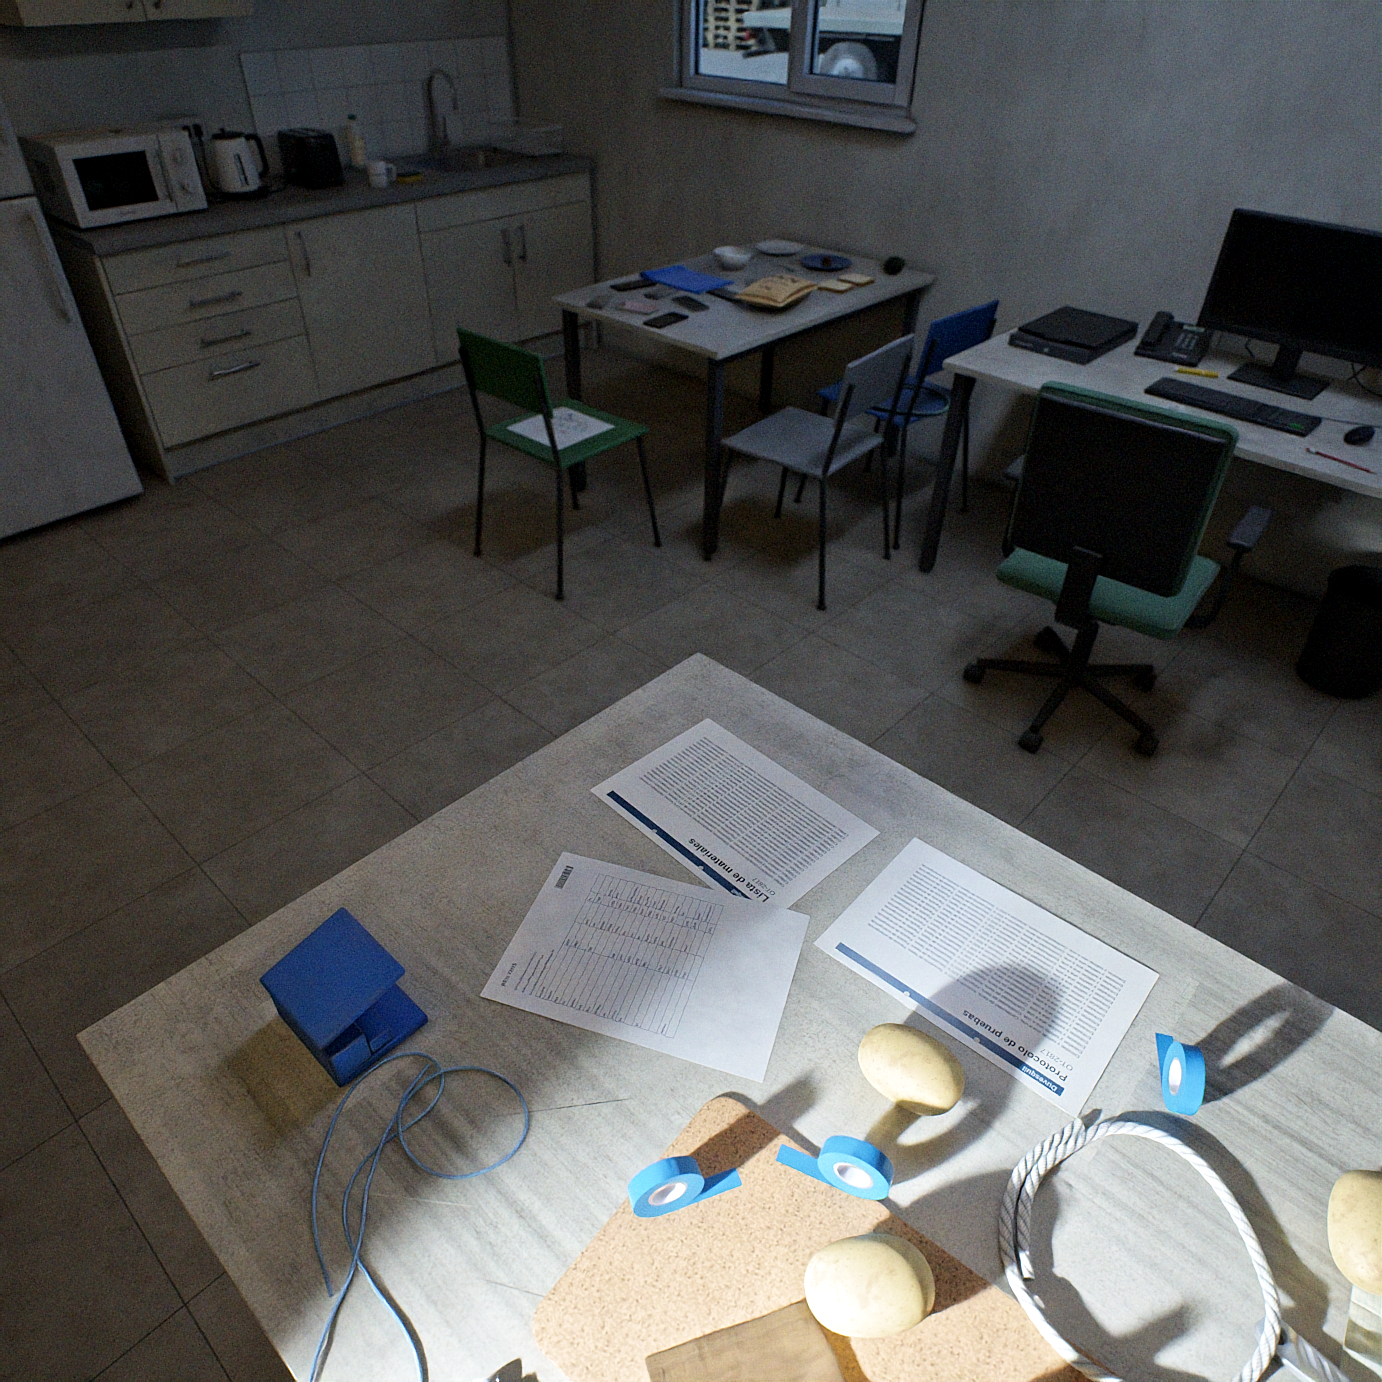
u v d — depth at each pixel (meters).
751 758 1.268
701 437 4.267
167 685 2.826
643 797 1.208
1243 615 3.210
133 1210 1.669
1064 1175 0.847
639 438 3.219
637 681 2.875
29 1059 1.888
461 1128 0.872
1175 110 2.937
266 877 2.262
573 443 3.117
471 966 1.009
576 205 4.661
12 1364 1.483
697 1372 0.719
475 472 3.959
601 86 4.403
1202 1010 0.980
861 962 1.019
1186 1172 0.850
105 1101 1.824
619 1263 0.780
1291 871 2.325
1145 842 2.394
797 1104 0.895
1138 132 3.031
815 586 3.308
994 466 3.910
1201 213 3.014
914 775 1.249
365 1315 0.752
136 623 3.073
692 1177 0.789
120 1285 1.575
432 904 1.072
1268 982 1.007
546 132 4.765
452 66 4.491
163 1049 0.928
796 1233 0.801
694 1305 0.757
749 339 3.062
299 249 3.796
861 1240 0.746
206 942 2.115
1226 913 2.222
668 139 4.282
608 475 3.955
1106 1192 0.835
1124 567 2.256
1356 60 2.597
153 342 3.556
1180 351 2.959
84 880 2.245
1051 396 2.143
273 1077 0.907
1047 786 2.547
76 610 3.127
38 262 3.126
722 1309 0.755
